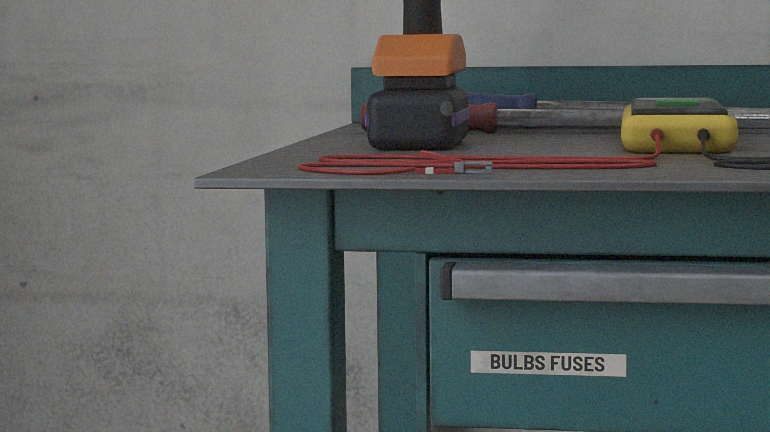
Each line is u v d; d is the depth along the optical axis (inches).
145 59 64.95
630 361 40.62
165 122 65.17
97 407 67.46
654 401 40.65
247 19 63.96
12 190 66.78
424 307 41.38
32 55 65.79
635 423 40.82
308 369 42.10
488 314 41.11
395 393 60.96
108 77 65.34
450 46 48.58
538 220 40.65
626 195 40.17
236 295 65.67
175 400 66.79
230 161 64.91
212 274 65.73
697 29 60.89
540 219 40.64
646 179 38.48
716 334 40.14
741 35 60.63
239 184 40.09
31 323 67.46
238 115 64.58
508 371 41.20
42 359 67.60
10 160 66.60
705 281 38.83
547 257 56.84
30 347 67.63
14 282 67.34
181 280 66.00
